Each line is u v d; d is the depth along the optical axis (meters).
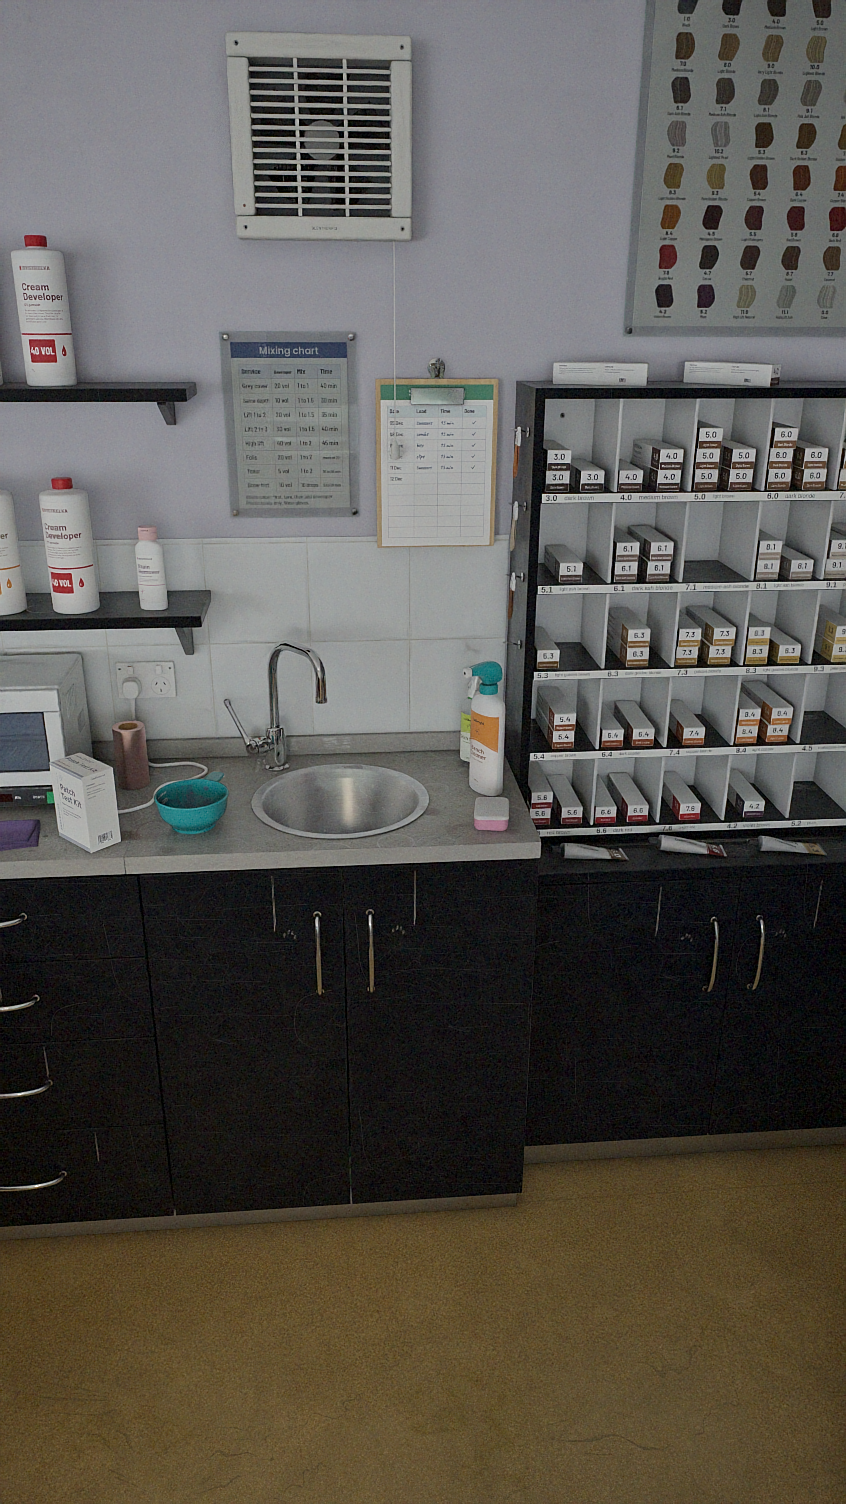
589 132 1.891
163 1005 1.961
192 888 1.877
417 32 1.811
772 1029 2.270
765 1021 2.261
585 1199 2.327
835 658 2.111
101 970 1.922
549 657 2.057
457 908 1.940
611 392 1.866
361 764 2.219
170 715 2.219
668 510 2.065
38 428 1.992
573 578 2.006
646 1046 2.257
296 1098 2.066
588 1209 2.301
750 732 2.154
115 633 2.145
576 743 2.157
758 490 1.965
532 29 1.825
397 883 1.909
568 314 2.000
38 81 1.789
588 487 1.943
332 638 2.189
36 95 1.796
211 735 2.243
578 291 1.987
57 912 1.870
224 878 1.875
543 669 2.060
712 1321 2.048
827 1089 2.345
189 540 2.089
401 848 1.882
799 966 2.215
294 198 1.868
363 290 1.953
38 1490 1.750
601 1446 1.822
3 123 1.807
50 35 1.767
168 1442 1.825
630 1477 1.774
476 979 2.001
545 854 2.148
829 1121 2.380
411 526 2.100
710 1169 2.410
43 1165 2.071
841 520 2.186
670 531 2.057
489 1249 2.202
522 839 1.910
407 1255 2.187
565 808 2.184
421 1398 1.901
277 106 1.782
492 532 2.119
